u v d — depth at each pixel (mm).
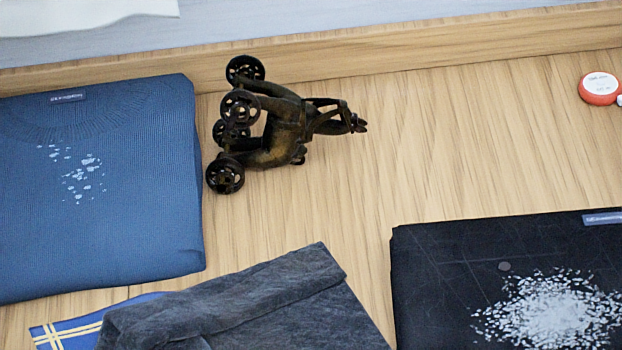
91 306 1462
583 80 1653
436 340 1349
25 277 1451
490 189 1549
